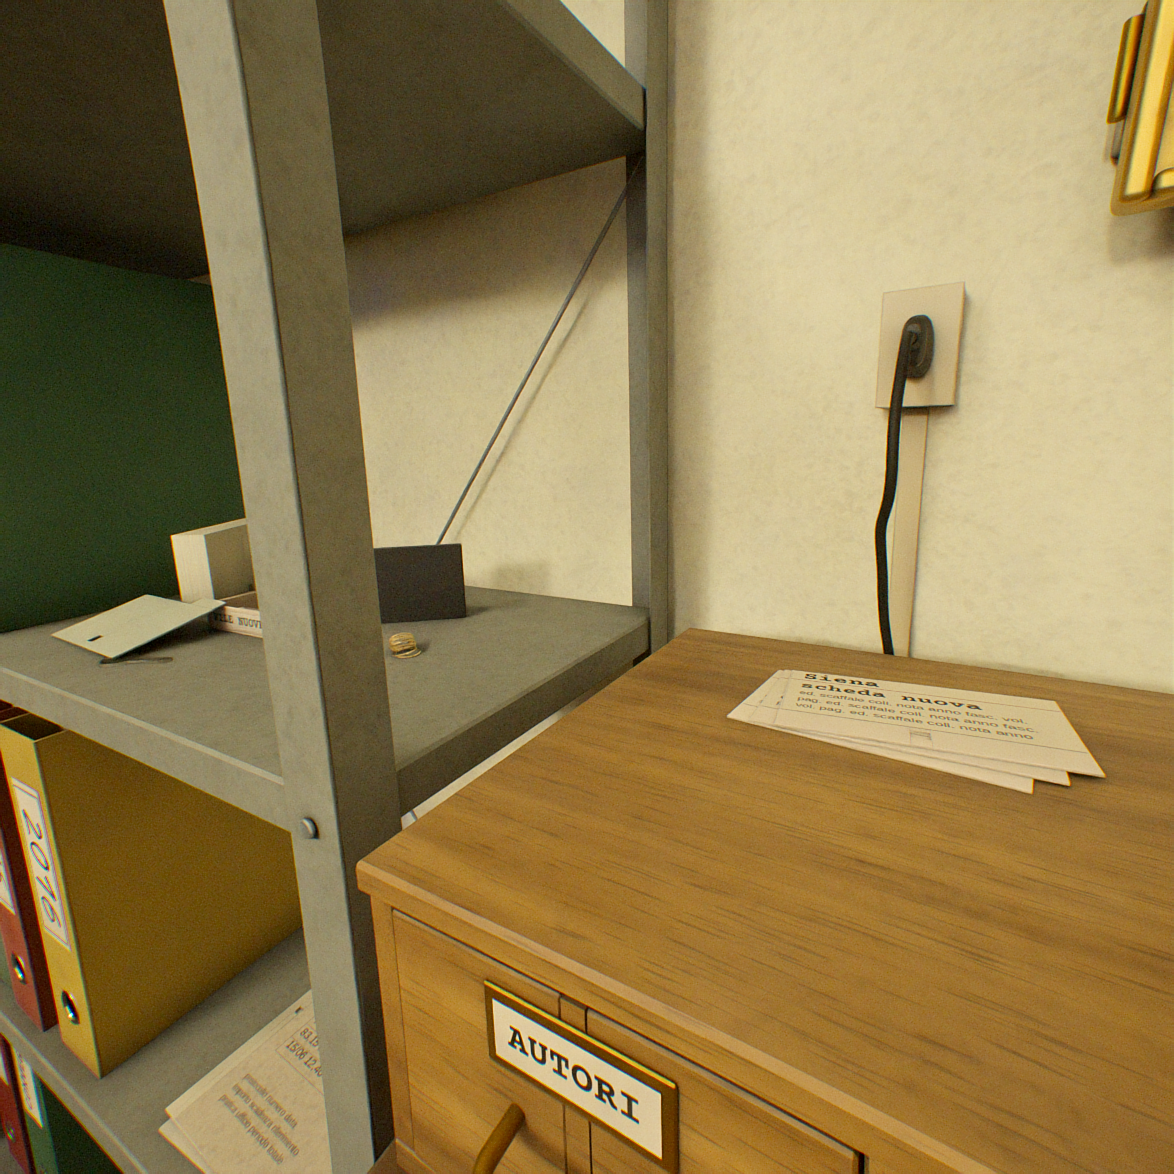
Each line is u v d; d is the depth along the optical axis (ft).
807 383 1.585
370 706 0.921
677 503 1.829
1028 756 0.878
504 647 1.539
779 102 1.498
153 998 1.970
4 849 1.901
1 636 1.769
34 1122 2.627
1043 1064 0.477
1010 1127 0.437
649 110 1.482
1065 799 0.798
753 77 1.517
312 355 0.793
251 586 2.111
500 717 1.207
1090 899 0.634
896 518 1.519
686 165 1.633
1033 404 1.361
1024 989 0.537
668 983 0.547
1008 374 1.373
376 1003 0.981
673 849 0.722
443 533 2.227
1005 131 1.304
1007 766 0.861
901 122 1.387
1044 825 0.748
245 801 1.029
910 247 1.420
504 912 0.634
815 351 1.561
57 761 1.701
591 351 1.876
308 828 0.904
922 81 1.356
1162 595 1.317
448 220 2.049
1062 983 0.543
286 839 2.309
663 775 0.879
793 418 1.618
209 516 2.264
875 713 1.019
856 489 1.574
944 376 1.349
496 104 1.354
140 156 1.568
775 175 1.531
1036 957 0.568
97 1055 1.859
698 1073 0.520
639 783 0.861
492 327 2.042
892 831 0.742
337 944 0.946
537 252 1.905
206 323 2.203
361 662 0.900
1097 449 1.323
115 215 1.952
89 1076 1.886
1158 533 1.301
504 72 1.240
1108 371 1.291
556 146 1.555
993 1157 0.420
